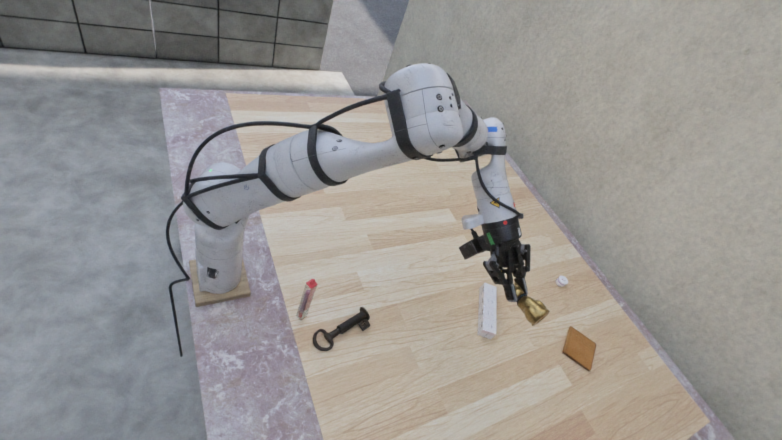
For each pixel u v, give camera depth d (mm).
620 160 1417
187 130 1216
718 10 1127
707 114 1177
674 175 1271
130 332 1604
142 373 1525
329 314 968
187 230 995
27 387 1388
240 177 595
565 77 1569
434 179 1447
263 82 2992
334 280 1035
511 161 1700
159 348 1600
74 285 1651
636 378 1145
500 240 782
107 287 1688
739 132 1116
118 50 2638
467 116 625
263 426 772
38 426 1331
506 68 1826
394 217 1255
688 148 1229
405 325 1016
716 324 1217
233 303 911
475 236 884
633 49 1337
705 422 1121
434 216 1318
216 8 2676
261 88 2935
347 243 1128
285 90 3015
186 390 1535
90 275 1697
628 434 1017
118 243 1827
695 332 1270
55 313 1563
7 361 1418
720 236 1183
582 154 1543
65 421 1362
